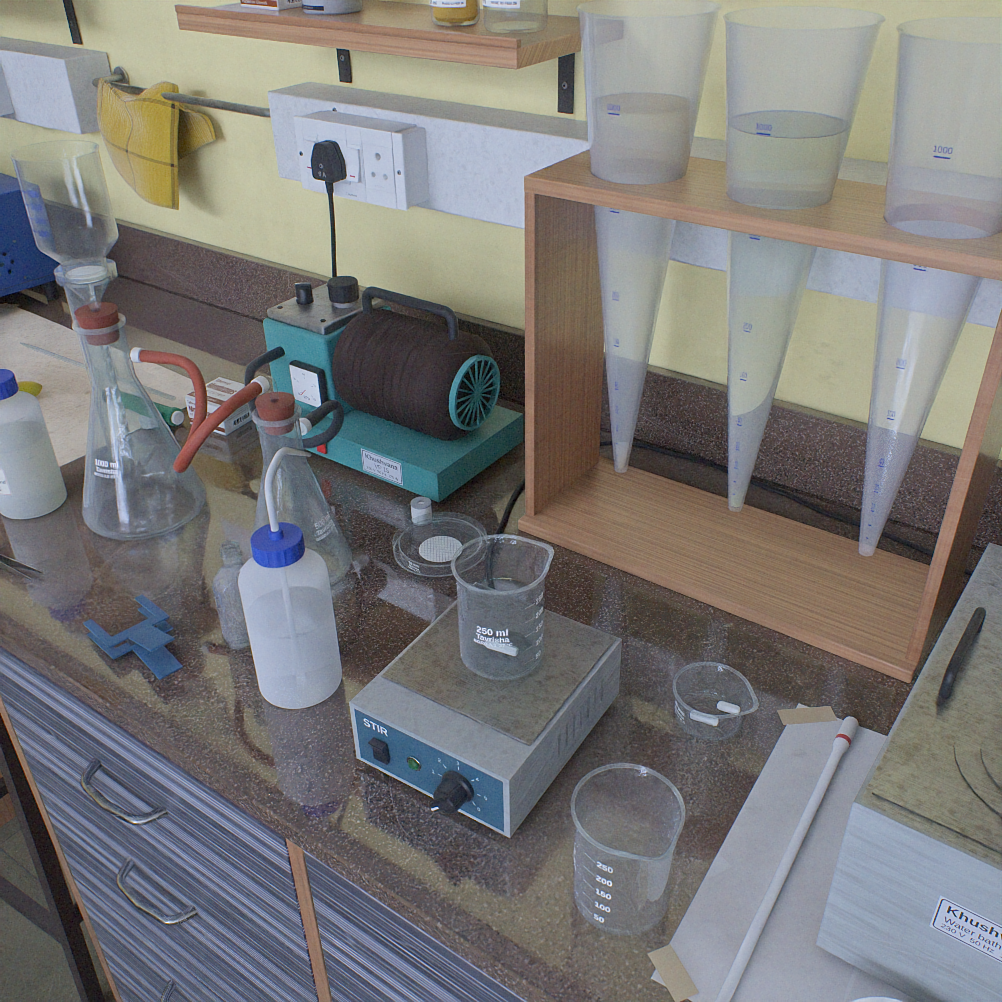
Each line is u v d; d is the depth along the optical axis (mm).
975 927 584
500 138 1112
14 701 1116
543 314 987
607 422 1286
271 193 1491
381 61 1260
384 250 1408
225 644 957
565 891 725
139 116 1465
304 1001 1004
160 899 1134
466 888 728
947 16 877
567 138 1063
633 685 900
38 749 1147
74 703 1002
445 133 1154
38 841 1412
